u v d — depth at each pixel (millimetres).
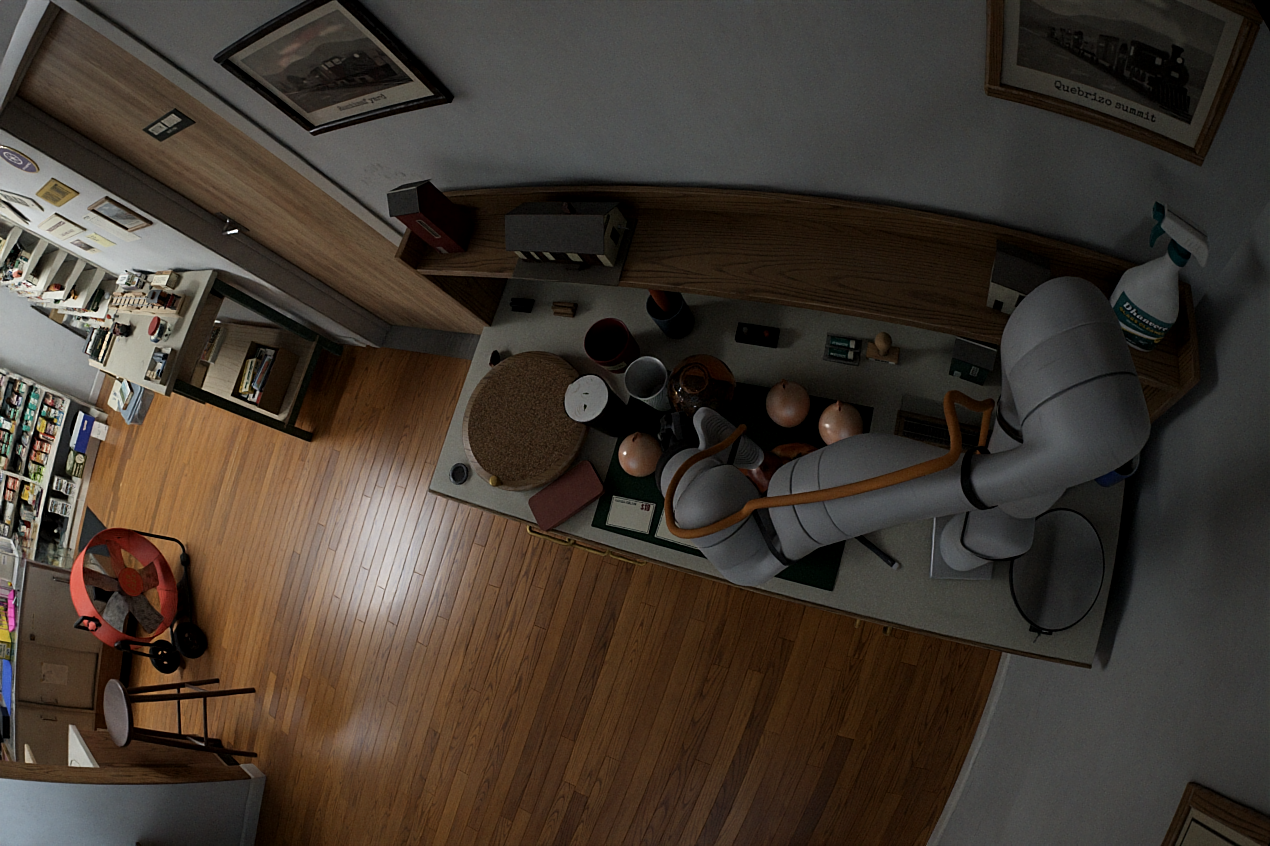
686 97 697
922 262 725
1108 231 509
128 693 2236
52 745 2705
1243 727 202
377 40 720
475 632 2197
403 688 2274
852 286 770
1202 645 349
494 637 2156
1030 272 565
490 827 1941
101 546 3907
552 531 1201
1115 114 342
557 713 1966
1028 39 344
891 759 1425
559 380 1245
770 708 1657
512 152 959
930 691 1434
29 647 2635
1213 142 252
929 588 847
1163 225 345
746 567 484
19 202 1853
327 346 2870
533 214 953
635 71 678
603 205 925
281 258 2240
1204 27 156
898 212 710
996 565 796
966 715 1350
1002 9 326
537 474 1210
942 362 926
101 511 4046
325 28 704
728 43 574
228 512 3097
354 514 2628
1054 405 239
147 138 1379
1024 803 755
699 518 483
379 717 2289
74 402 4466
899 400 952
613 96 743
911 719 1436
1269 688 180
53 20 760
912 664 1488
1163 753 350
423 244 1178
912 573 869
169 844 1989
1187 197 348
